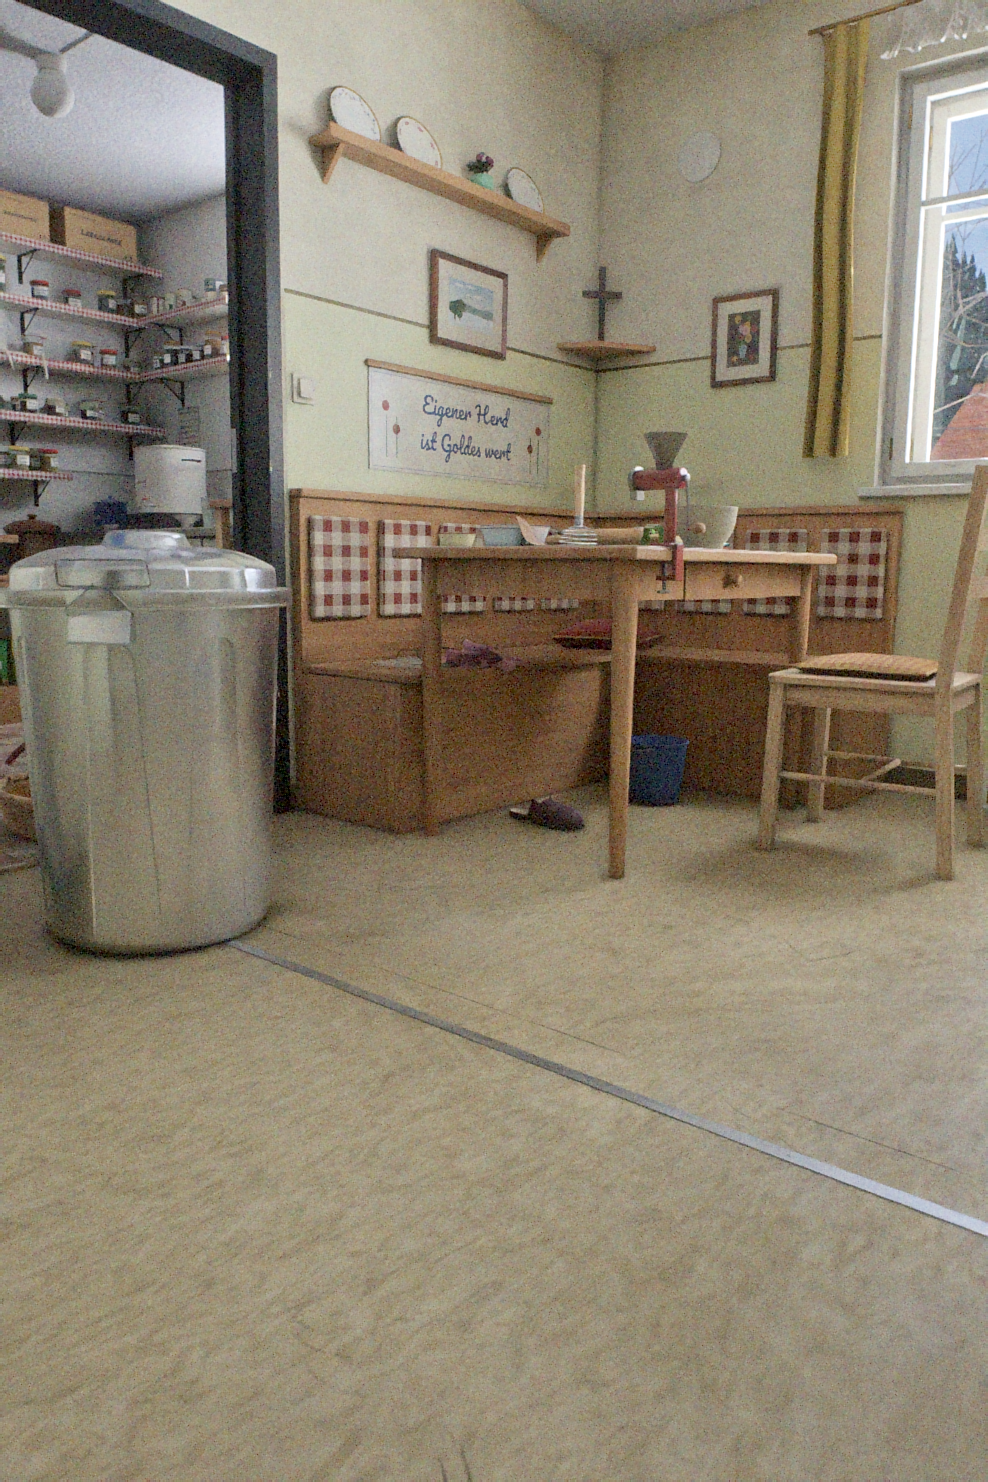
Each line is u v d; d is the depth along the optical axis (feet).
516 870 8.129
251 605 6.111
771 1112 4.522
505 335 11.537
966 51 9.914
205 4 8.331
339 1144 4.237
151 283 18.788
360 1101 4.584
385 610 10.403
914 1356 3.092
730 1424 2.840
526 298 11.839
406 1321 3.232
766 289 11.506
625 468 12.938
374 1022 5.386
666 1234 3.677
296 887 7.634
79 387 18.310
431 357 10.779
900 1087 4.746
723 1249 3.596
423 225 10.481
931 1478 2.660
